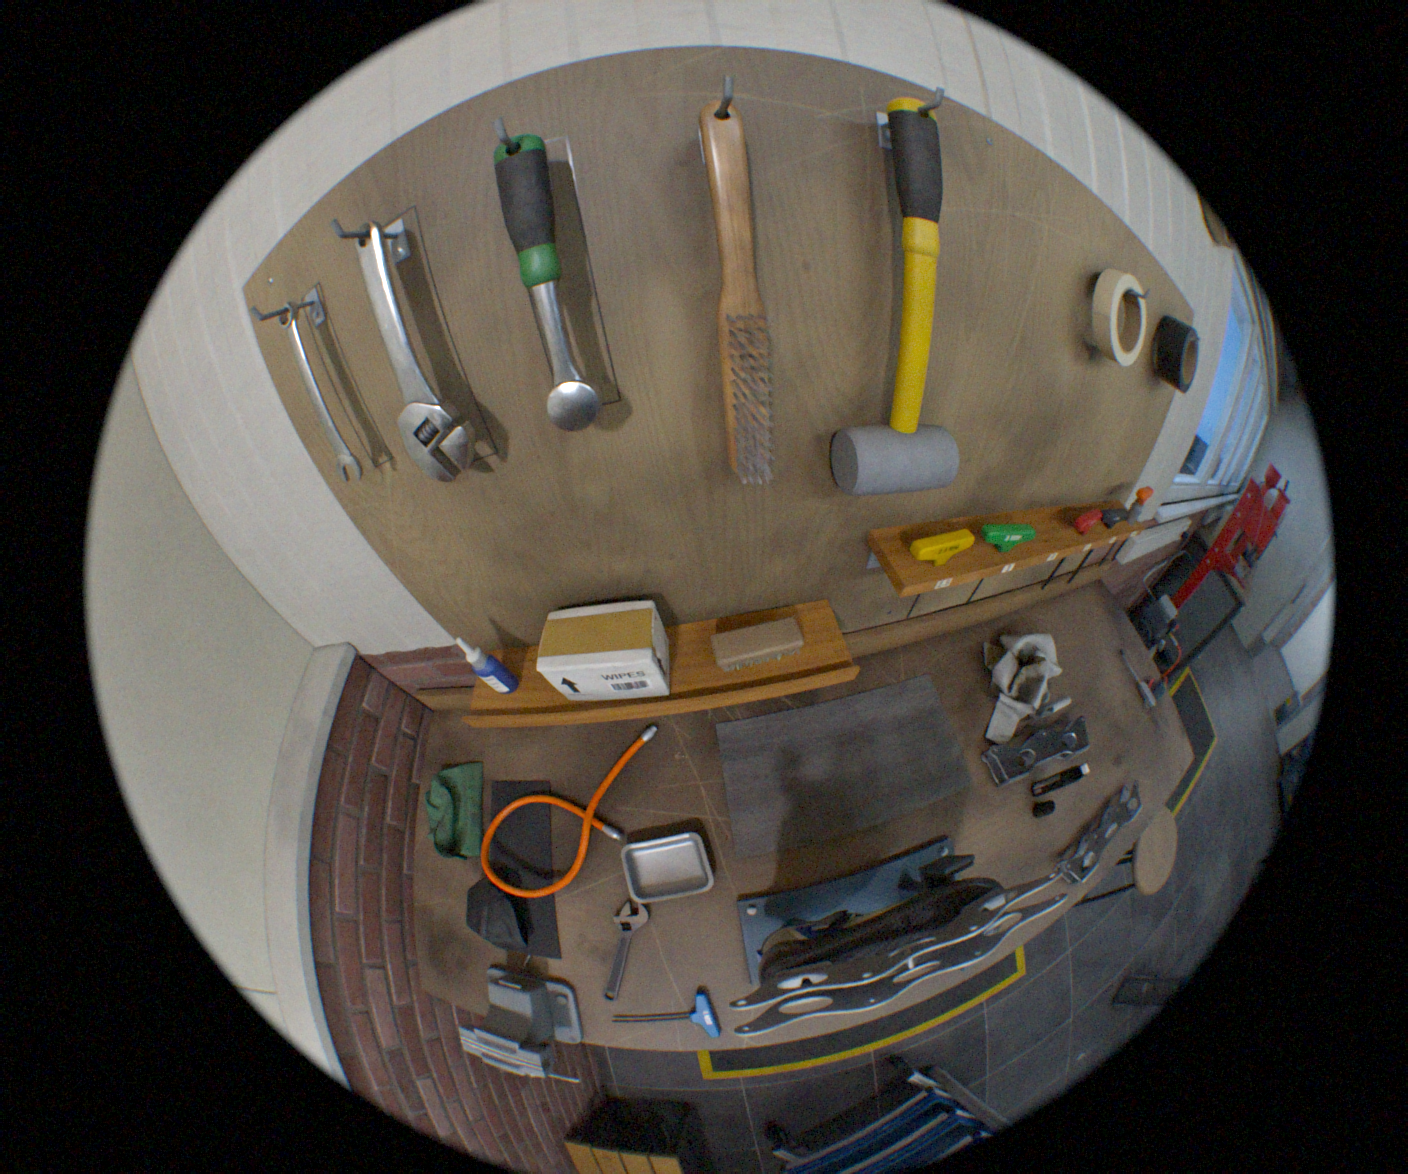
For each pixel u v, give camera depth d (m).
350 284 0.103
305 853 0.182
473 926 0.293
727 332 0.179
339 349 0.136
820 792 0.483
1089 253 0.101
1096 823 0.287
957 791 0.433
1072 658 0.531
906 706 0.555
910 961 0.158
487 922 0.302
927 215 0.110
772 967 0.203
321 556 0.304
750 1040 0.205
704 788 0.511
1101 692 0.455
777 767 0.521
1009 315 0.185
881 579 0.445
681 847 0.445
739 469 0.240
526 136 0.062
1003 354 0.215
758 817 0.469
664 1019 0.236
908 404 0.213
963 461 0.311
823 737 0.544
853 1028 0.480
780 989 0.156
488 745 0.573
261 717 0.257
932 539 0.307
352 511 0.245
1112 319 0.121
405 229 0.095
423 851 0.407
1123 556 0.576
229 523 0.194
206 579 0.170
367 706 0.474
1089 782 0.348
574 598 0.393
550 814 0.486
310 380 0.119
